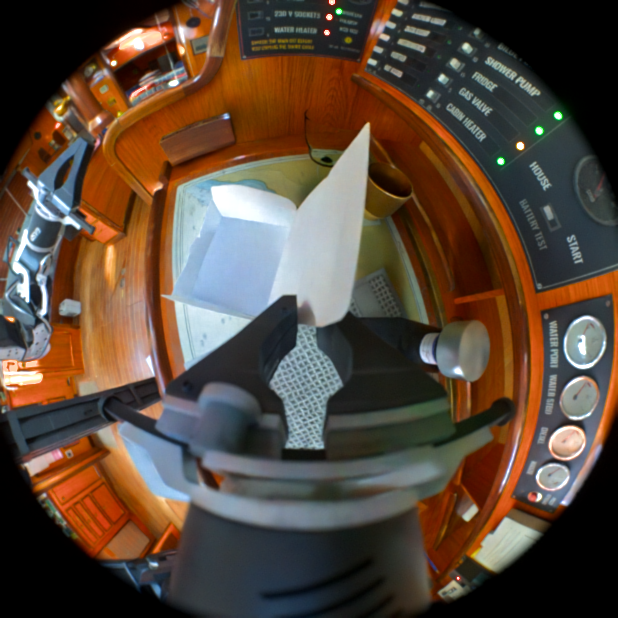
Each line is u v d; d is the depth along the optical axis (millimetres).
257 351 67
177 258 258
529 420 73
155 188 325
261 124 272
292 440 227
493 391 266
